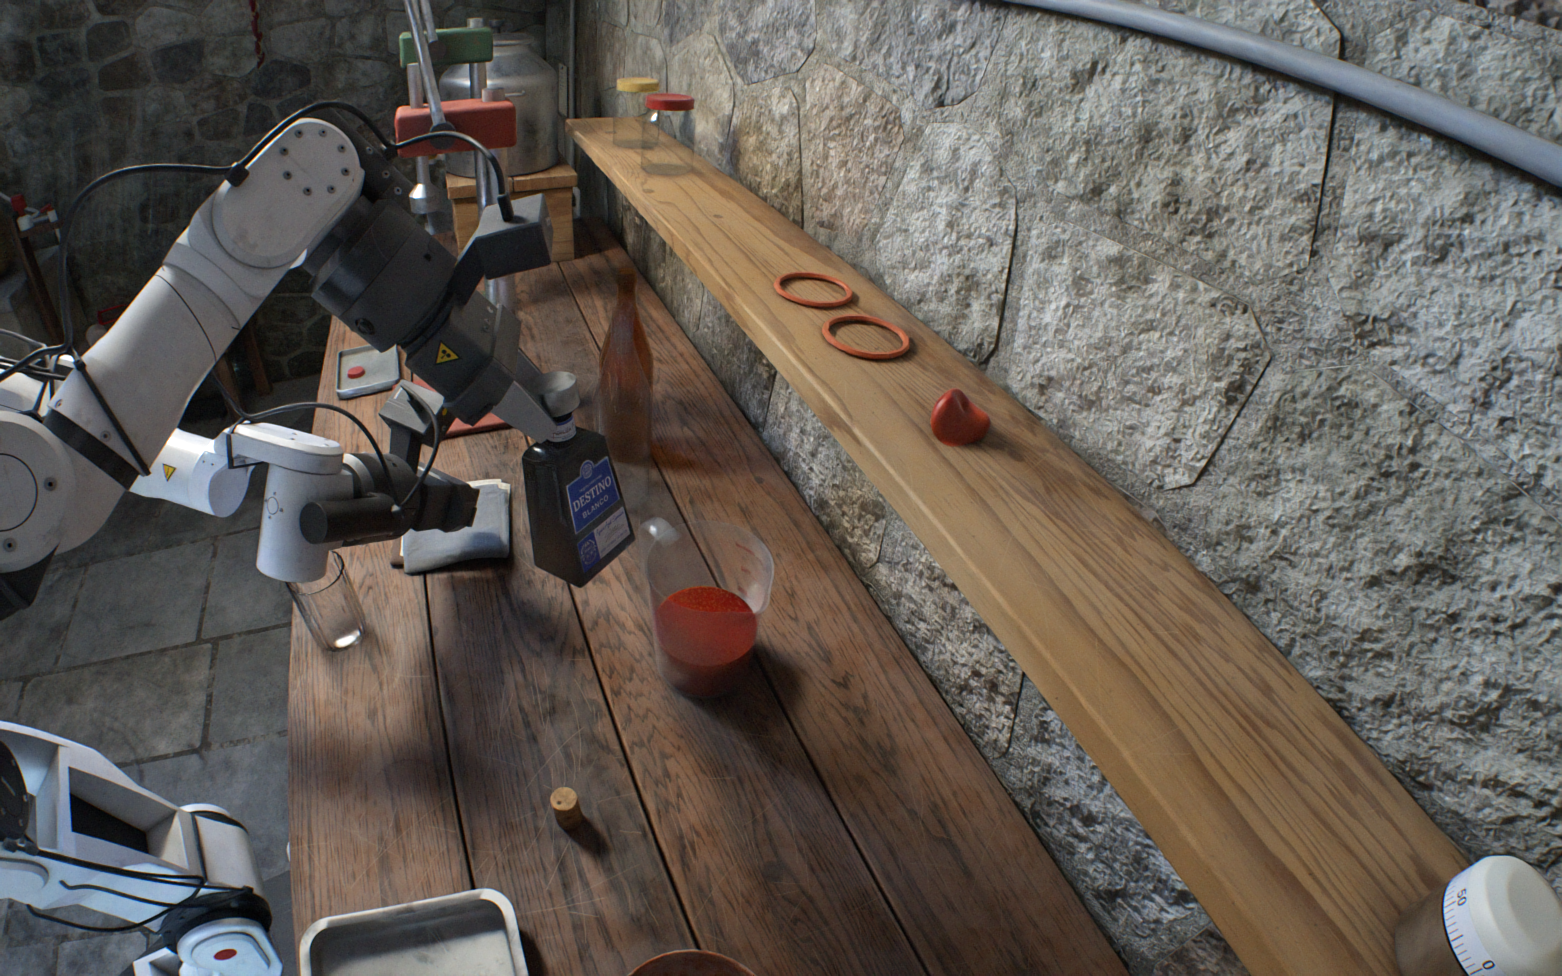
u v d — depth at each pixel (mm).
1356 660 321
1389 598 300
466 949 484
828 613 815
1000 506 445
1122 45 383
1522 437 224
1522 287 211
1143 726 319
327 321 2541
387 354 1165
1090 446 503
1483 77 201
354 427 1000
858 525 857
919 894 564
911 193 633
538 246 440
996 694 658
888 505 791
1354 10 246
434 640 725
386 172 433
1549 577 217
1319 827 272
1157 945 487
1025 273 528
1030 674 366
